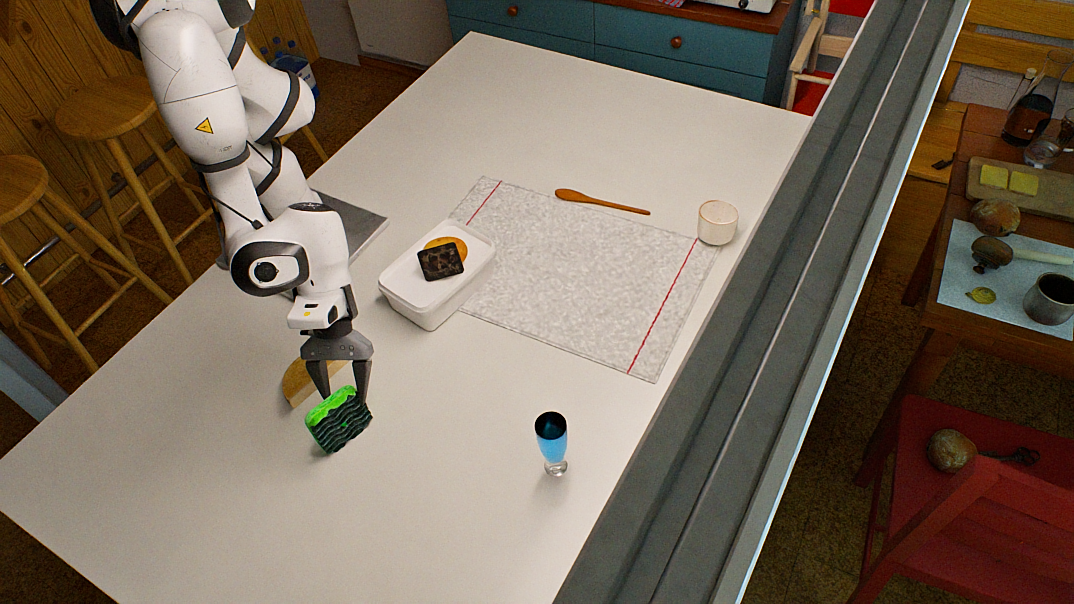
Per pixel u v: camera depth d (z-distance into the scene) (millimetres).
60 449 1318
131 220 3065
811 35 2251
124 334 2660
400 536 1166
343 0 3414
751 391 188
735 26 2166
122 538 1199
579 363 1355
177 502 1233
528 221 1601
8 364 1848
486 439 1267
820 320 201
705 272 1469
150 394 1383
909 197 2337
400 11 3177
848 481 2094
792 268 222
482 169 1732
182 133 979
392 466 1247
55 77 2599
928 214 2350
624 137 1770
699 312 1410
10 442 2394
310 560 1152
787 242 222
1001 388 2249
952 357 2334
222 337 1460
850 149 255
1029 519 1181
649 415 1274
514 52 2048
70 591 2056
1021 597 1438
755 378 191
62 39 2580
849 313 202
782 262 224
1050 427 2153
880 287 2538
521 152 1762
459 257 1393
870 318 2456
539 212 1617
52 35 2550
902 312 2462
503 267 1519
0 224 1972
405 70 3557
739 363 202
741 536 164
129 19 959
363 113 3431
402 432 1289
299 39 3613
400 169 1755
